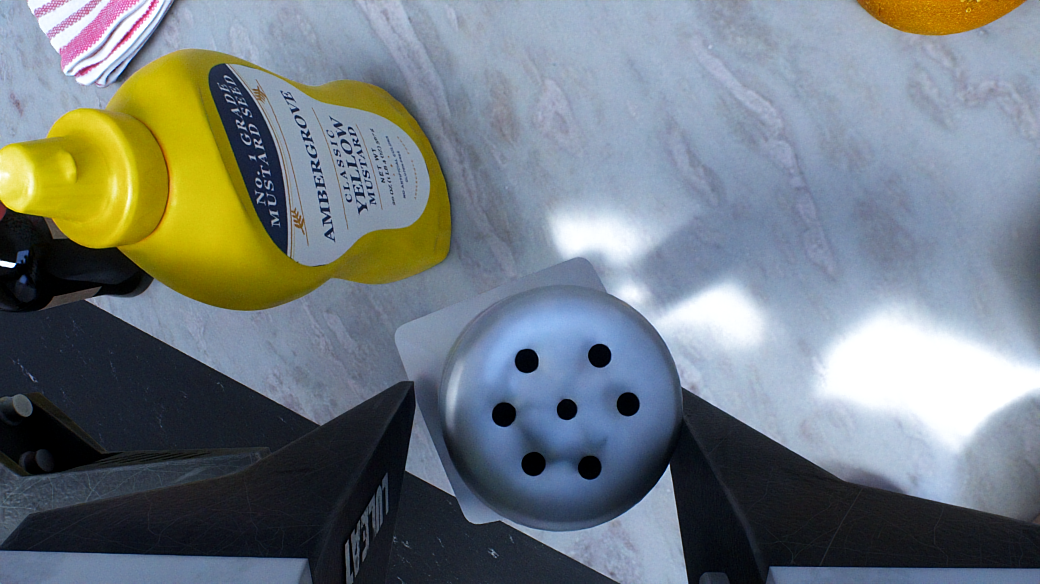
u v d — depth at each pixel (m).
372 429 0.110
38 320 0.483
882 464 0.286
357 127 0.293
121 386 0.460
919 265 0.271
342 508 0.086
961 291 0.267
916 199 0.268
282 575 0.071
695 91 0.294
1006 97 0.252
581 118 0.314
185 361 0.433
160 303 0.433
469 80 0.332
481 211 0.340
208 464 0.141
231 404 0.423
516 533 0.359
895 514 0.083
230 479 0.092
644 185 0.308
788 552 0.077
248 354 0.411
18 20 0.447
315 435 0.107
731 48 0.286
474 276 0.346
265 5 0.371
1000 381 0.266
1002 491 0.271
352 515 0.090
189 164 0.205
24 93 0.455
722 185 0.295
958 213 0.263
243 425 0.422
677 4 0.291
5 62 0.458
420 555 0.385
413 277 0.360
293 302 0.392
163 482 0.139
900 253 0.273
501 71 0.325
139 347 0.448
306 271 0.245
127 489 0.137
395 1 0.341
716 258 0.300
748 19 0.282
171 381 0.441
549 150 0.322
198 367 0.430
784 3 0.276
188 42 0.395
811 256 0.286
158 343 0.440
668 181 0.303
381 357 0.375
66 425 0.160
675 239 0.306
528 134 0.325
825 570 0.071
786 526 0.080
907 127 0.266
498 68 0.326
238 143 0.223
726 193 0.295
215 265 0.221
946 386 0.273
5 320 0.498
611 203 0.314
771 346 0.297
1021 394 0.264
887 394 0.282
